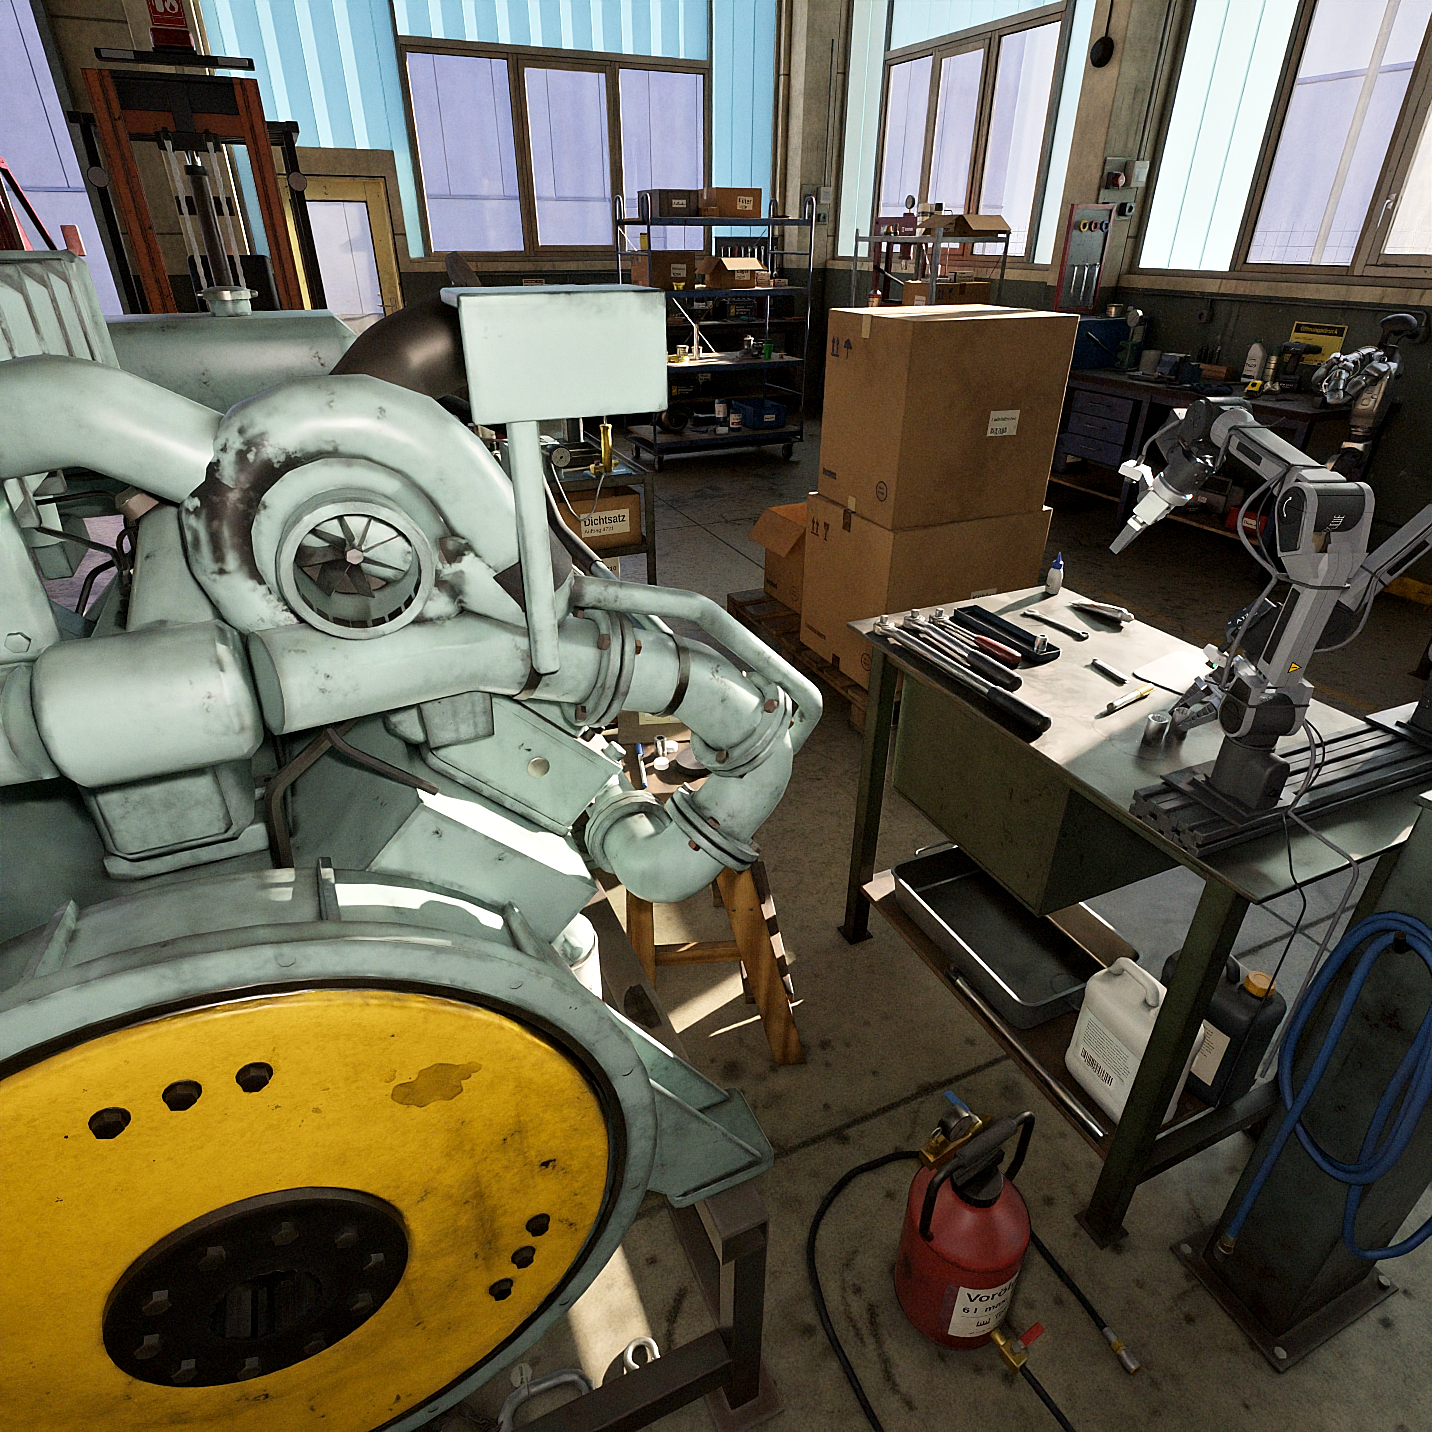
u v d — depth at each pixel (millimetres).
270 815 795
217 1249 747
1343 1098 1253
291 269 4282
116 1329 744
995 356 2739
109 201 4186
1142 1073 1416
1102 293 5831
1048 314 2805
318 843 935
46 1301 716
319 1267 806
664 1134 1063
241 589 626
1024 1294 1517
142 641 586
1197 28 5133
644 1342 1438
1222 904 1211
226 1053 688
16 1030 612
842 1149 1757
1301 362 4877
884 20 7540
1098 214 5370
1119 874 1722
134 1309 742
